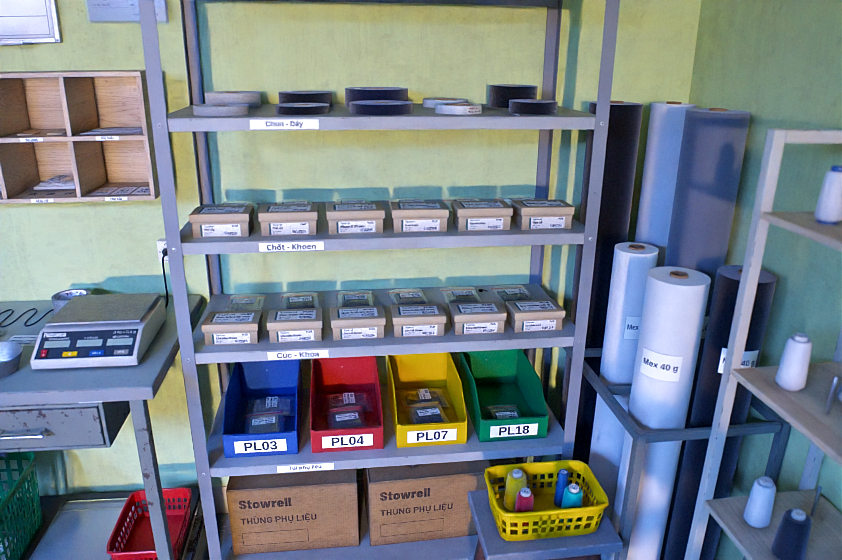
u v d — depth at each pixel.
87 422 1.548
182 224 1.995
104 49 1.796
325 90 1.914
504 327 1.844
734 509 1.448
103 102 1.839
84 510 2.115
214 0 1.776
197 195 1.970
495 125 1.560
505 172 2.070
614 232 1.945
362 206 1.683
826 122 1.470
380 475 2.009
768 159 1.215
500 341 1.764
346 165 1.998
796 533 1.252
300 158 1.973
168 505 2.168
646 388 1.624
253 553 2.015
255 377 2.136
